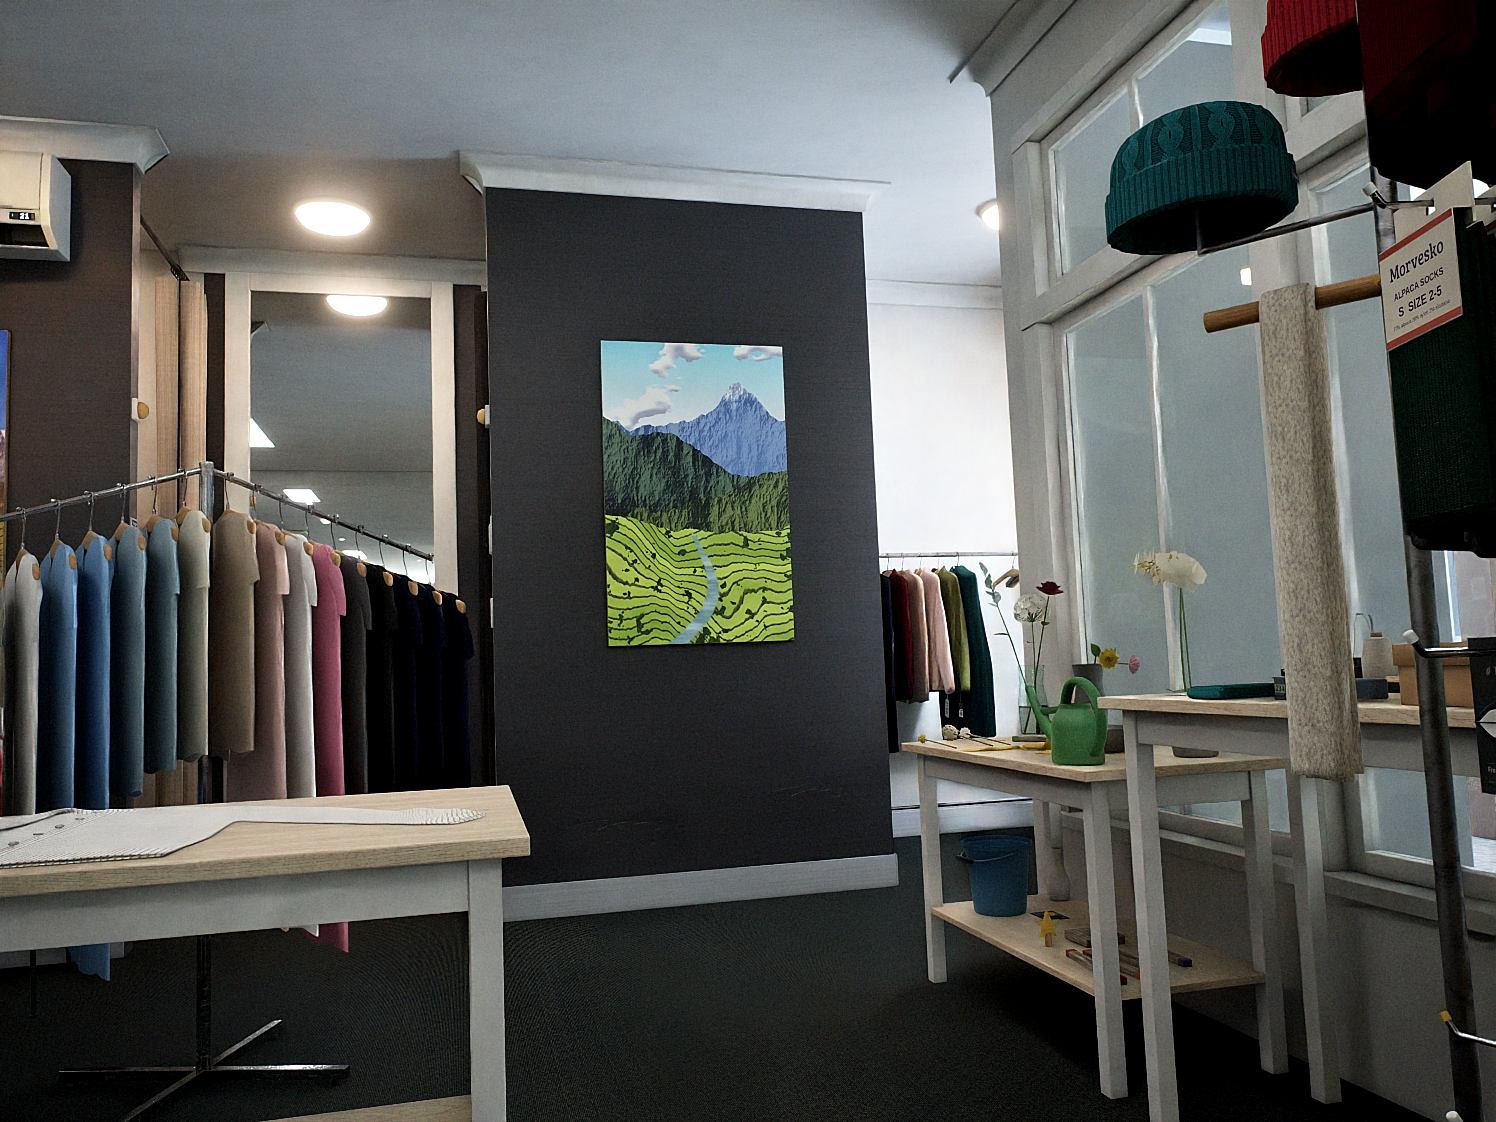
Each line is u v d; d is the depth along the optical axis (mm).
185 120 4138
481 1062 1411
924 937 3816
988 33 3763
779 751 4642
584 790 4431
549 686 4437
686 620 4565
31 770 2329
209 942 2700
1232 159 1274
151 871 1309
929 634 5632
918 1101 2409
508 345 4527
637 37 3707
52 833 1582
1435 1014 2207
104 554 2469
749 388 4727
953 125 4407
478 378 5350
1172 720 2172
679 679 4567
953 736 3387
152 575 2666
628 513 4549
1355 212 1250
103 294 4173
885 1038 2817
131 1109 2536
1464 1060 1142
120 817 1749
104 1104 2572
